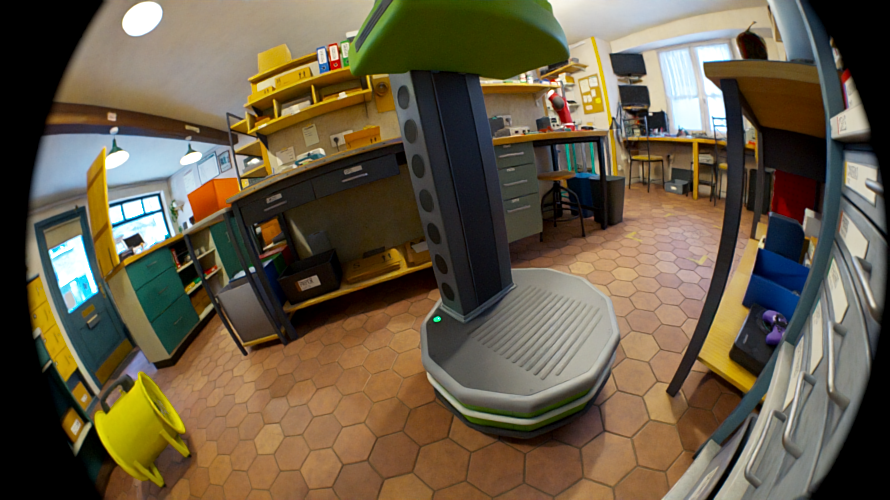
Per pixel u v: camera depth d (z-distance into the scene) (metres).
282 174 0.938
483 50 0.428
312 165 0.980
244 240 0.968
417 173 0.632
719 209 1.596
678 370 0.467
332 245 1.741
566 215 2.317
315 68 1.282
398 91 0.551
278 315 1.140
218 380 0.864
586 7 1.556
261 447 0.539
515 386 0.483
